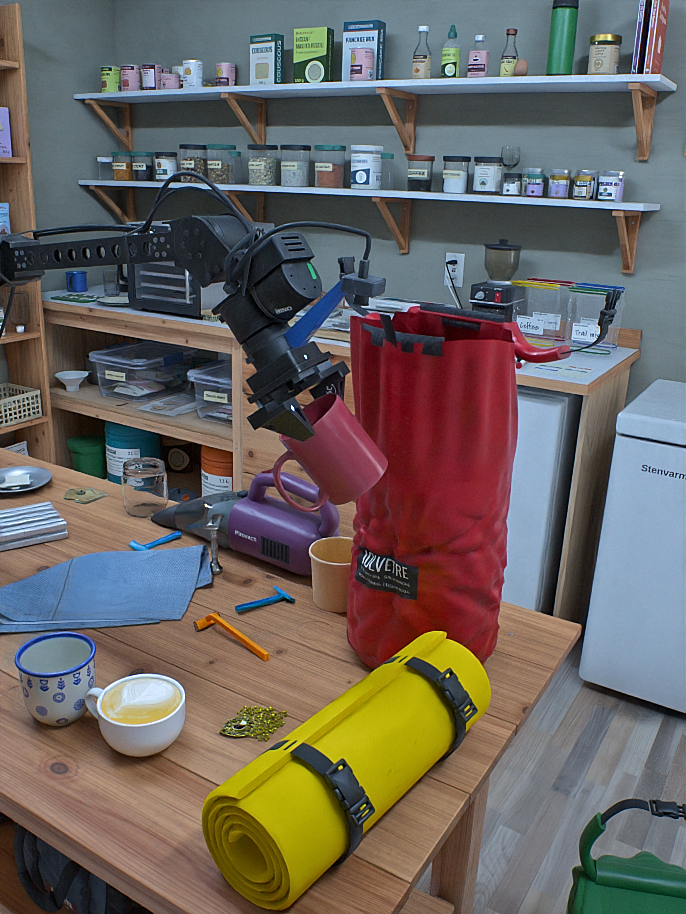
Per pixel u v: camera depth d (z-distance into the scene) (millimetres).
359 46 2639
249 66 3045
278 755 751
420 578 1003
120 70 3383
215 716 986
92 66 3290
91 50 3269
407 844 802
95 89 3329
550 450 2214
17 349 3171
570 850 1759
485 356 888
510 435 986
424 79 2452
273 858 689
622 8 2322
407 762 810
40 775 875
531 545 2322
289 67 2956
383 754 791
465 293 2832
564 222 2584
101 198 3480
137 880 748
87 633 1152
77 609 1204
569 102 2474
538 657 1133
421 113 2737
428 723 847
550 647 1158
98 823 813
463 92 2612
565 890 1655
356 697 839
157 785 869
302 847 689
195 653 1115
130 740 875
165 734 889
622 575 2164
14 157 2815
